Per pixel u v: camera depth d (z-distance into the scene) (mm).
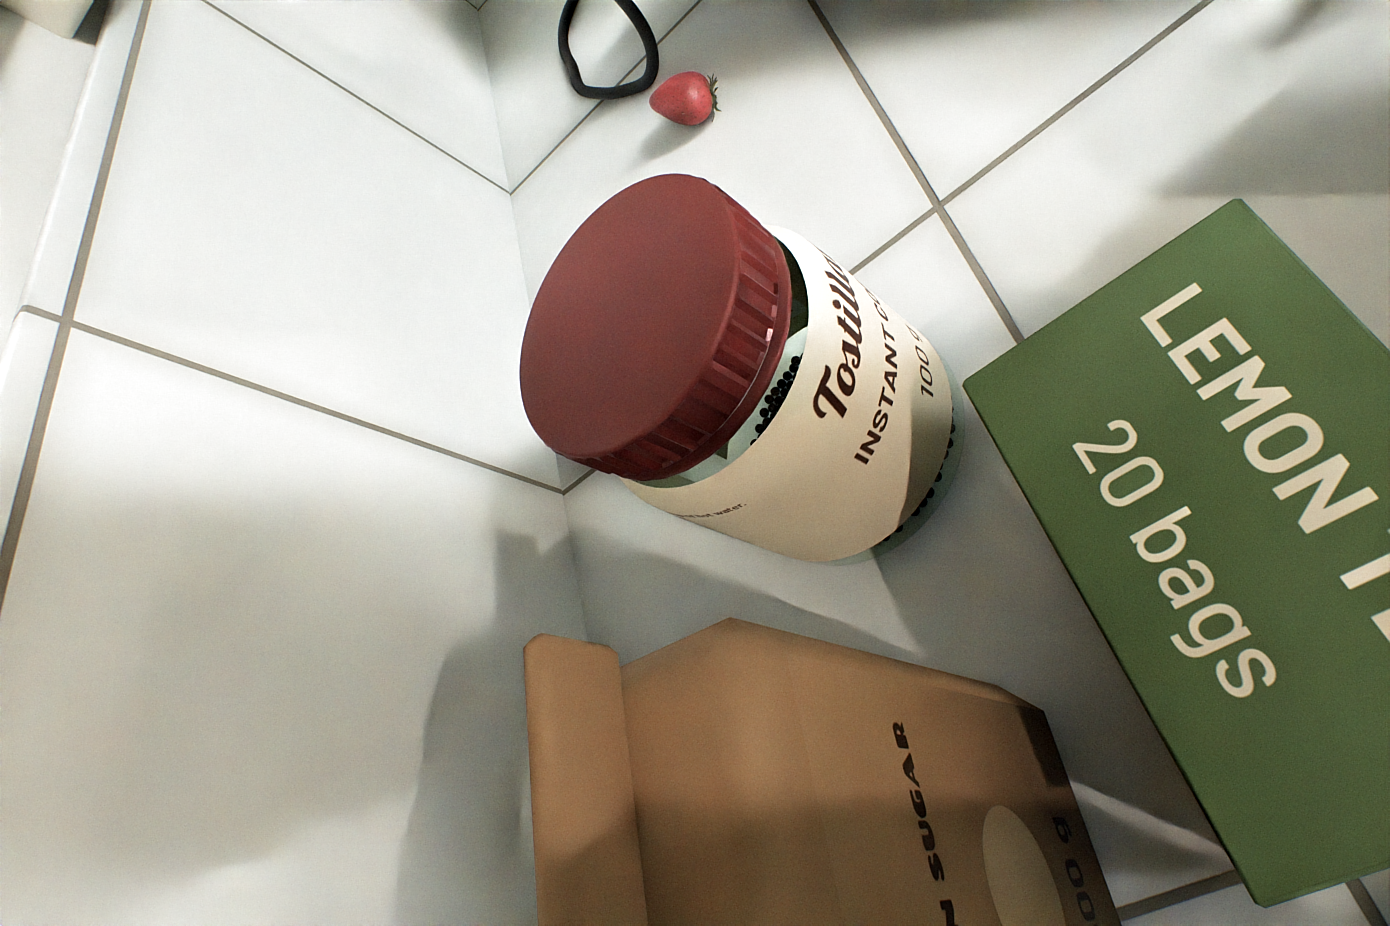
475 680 275
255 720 217
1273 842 135
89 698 192
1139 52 256
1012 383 188
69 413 224
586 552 344
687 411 182
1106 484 168
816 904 113
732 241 183
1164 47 252
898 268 288
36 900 167
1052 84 272
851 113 326
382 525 281
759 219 340
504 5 566
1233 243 167
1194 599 152
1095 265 244
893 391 217
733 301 178
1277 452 151
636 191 212
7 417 212
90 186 268
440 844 236
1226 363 161
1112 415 172
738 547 294
